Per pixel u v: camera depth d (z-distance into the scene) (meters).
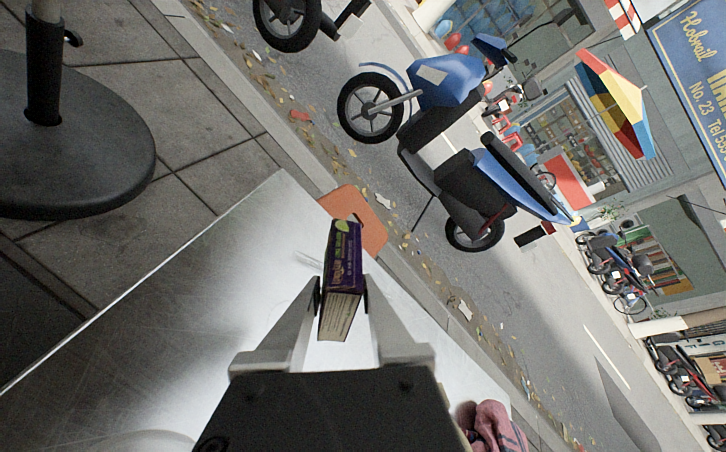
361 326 0.446
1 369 0.529
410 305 0.557
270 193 0.437
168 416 0.248
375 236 0.961
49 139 0.661
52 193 0.638
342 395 0.095
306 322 0.166
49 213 0.641
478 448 0.465
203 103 1.127
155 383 0.251
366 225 0.956
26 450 0.192
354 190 0.993
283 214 0.437
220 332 0.305
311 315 0.187
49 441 0.200
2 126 0.616
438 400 0.092
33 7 0.489
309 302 0.180
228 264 0.343
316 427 0.083
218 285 0.325
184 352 0.276
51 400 0.208
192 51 1.208
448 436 0.079
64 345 0.225
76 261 0.665
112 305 0.255
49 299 0.609
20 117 0.639
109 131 0.767
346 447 0.077
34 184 0.622
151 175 0.831
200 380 0.275
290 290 0.387
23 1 0.835
